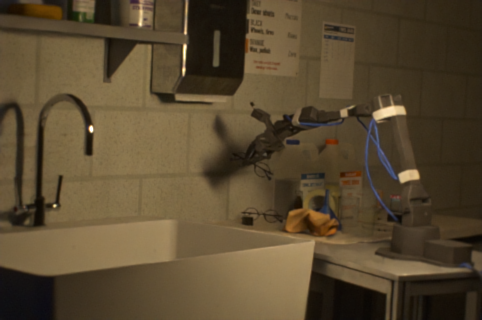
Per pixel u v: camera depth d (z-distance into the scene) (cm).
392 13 409.9
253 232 284.2
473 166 473.8
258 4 344.6
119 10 282.0
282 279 260.4
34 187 271.7
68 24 256.8
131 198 306.9
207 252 294.6
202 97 315.9
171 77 303.1
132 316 220.6
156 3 306.4
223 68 314.0
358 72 394.4
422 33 429.1
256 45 345.5
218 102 333.5
